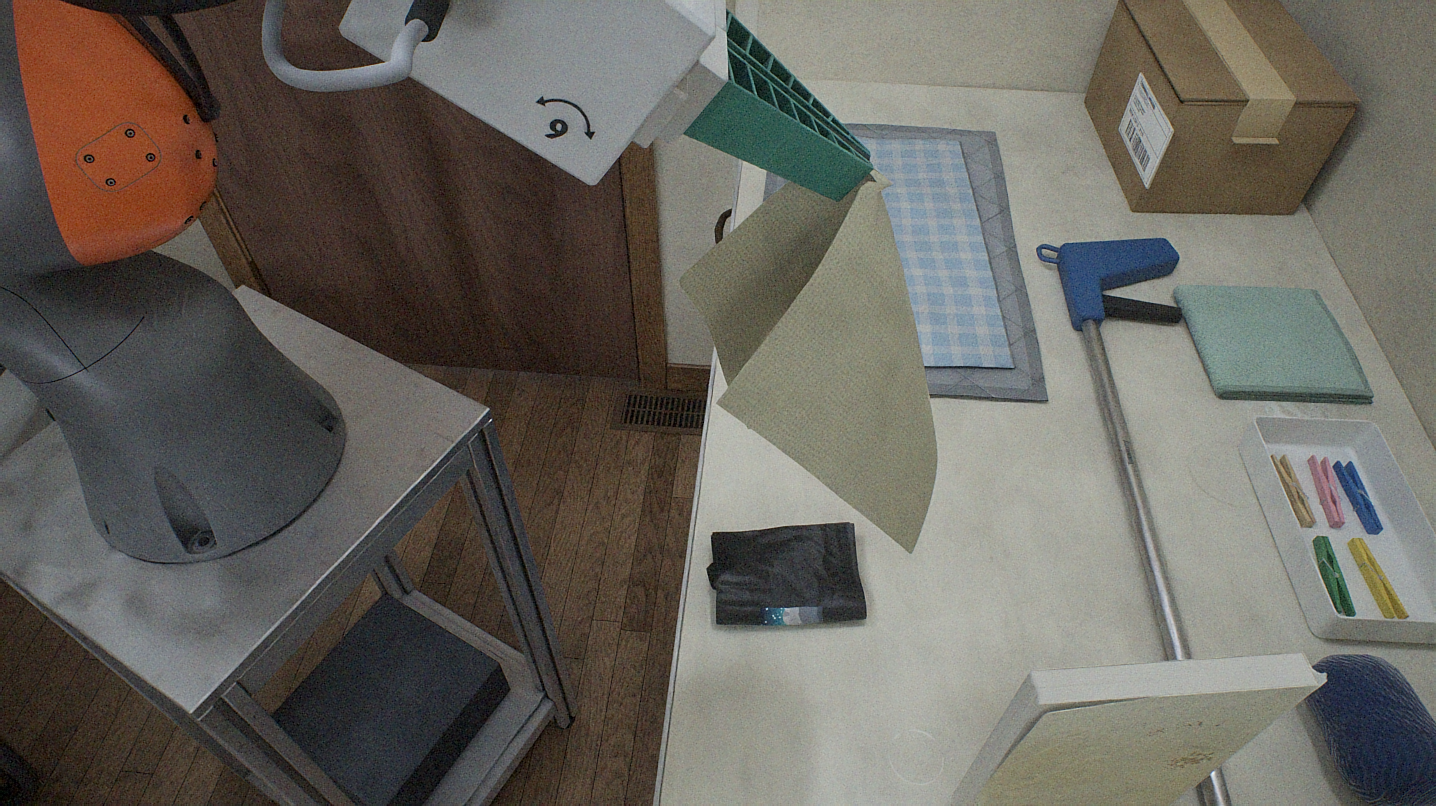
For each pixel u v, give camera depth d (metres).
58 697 1.601
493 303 1.935
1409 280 0.887
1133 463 0.798
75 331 0.687
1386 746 0.598
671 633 1.684
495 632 1.685
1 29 0.523
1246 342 0.901
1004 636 0.712
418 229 1.797
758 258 0.336
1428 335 0.856
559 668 1.413
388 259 1.866
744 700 0.678
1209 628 0.717
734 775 0.643
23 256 0.611
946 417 0.858
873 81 1.252
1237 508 0.791
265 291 1.957
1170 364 0.904
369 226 1.803
